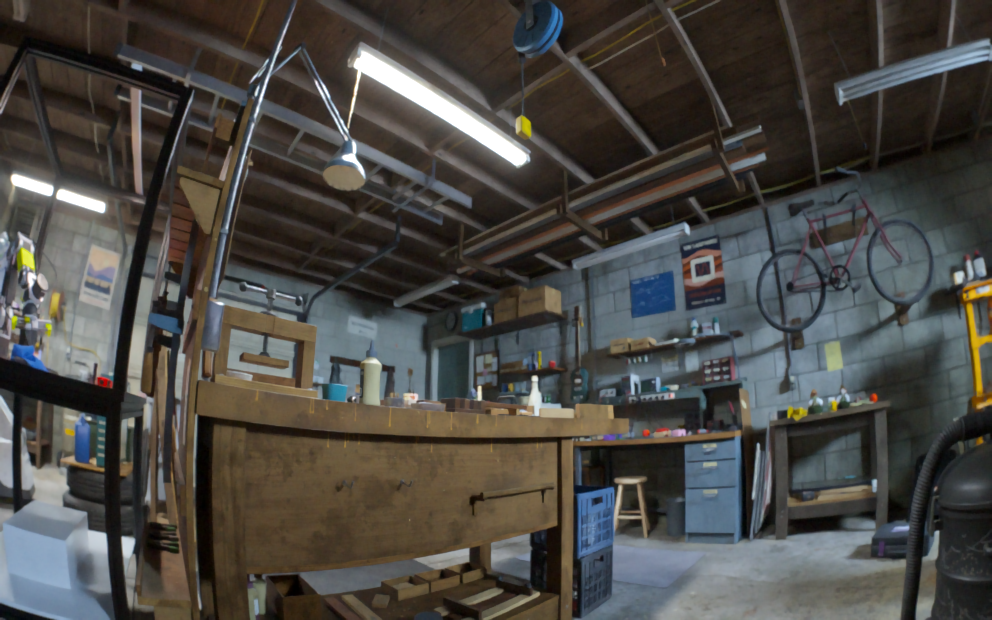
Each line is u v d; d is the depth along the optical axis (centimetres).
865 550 160.9
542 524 164.4
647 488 370.2
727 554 232.2
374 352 117.9
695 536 274.6
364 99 250.2
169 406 75.9
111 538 65.4
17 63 47.8
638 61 221.3
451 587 171.7
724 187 341.4
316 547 96.7
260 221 400.2
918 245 219.6
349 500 107.2
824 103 221.6
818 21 163.5
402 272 545.8
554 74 219.2
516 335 530.8
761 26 180.1
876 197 251.4
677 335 378.5
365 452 114.1
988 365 158.3
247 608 76.4
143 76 85.9
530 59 225.9
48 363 255.6
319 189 344.3
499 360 539.6
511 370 518.6
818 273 262.2
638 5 173.4
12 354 58.3
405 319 647.1
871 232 253.8
